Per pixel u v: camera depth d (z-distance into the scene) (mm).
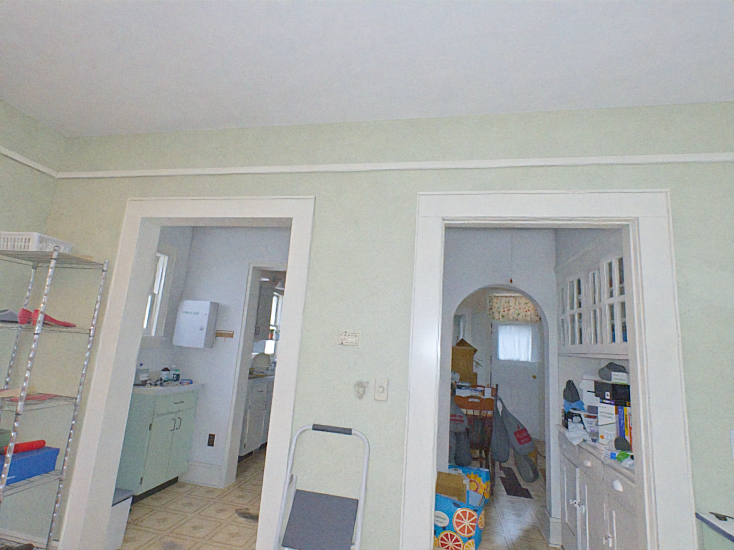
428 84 1934
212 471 3586
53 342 2446
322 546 1744
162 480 3283
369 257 2118
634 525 1850
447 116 2187
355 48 1734
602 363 3062
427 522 1784
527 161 2015
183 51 1834
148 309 3650
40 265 2592
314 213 2236
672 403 1677
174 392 3409
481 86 1920
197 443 3689
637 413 1765
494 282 3410
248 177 2385
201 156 2492
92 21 1694
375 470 1895
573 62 1720
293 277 2168
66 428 2303
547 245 3378
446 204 2066
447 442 3232
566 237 3065
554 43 1624
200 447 3675
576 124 2025
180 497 3280
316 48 1752
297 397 2048
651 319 1757
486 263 3457
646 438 1703
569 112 2045
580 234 2745
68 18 1687
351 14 1557
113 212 2552
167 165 2535
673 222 1836
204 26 1674
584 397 2906
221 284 3975
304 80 1974
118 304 2377
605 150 1968
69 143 2758
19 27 1761
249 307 3882
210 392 3765
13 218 2450
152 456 3158
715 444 1633
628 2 1415
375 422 1939
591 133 1999
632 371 1849
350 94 2058
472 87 1932
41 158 2605
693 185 1849
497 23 1547
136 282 2453
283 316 2134
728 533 1394
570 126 2029
